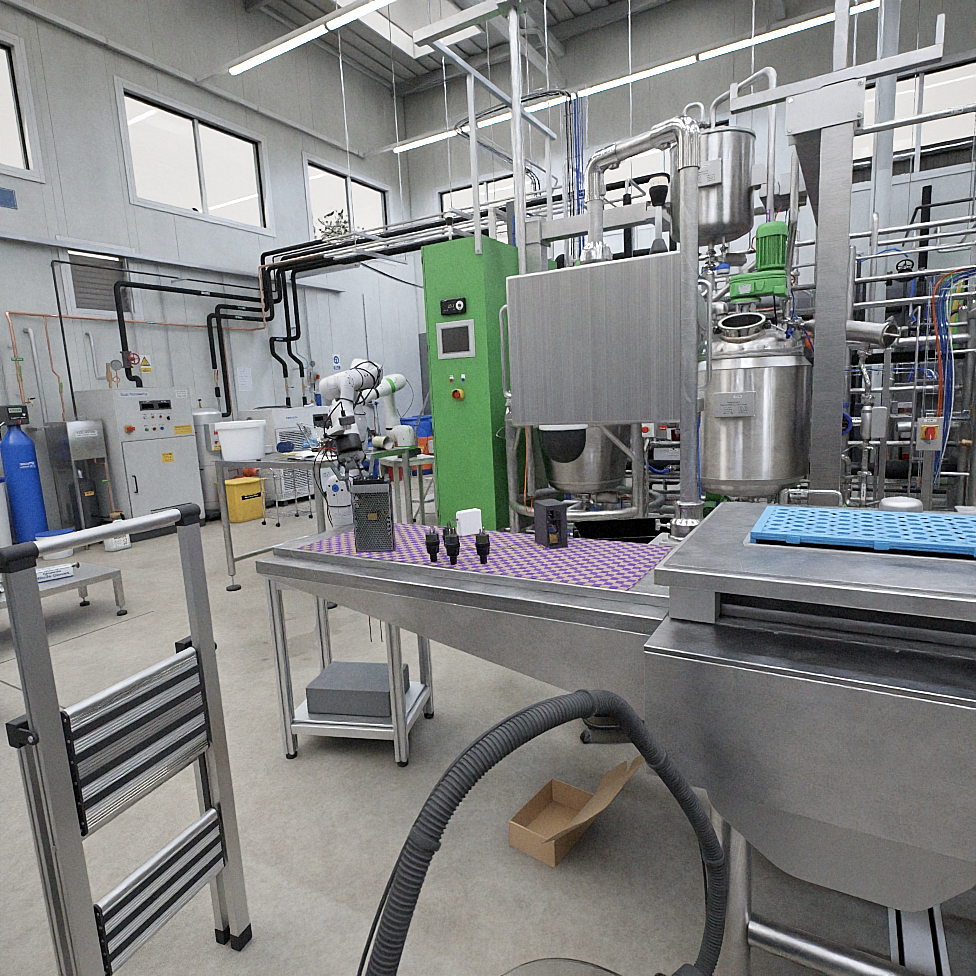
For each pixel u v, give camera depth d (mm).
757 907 1544
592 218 1926
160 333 7014
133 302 6733
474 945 1478
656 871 1673
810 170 3220
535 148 9514
